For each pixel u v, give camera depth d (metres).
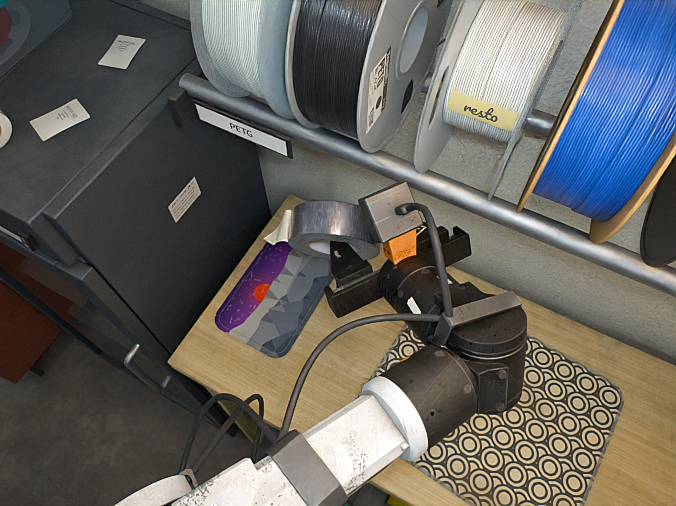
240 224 0.956
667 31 0.316
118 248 0.665
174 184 0.717
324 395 0.769
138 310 0.768
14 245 0.667
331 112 0.416
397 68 0.425
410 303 0.428
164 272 0.789
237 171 0.862
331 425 0.323
